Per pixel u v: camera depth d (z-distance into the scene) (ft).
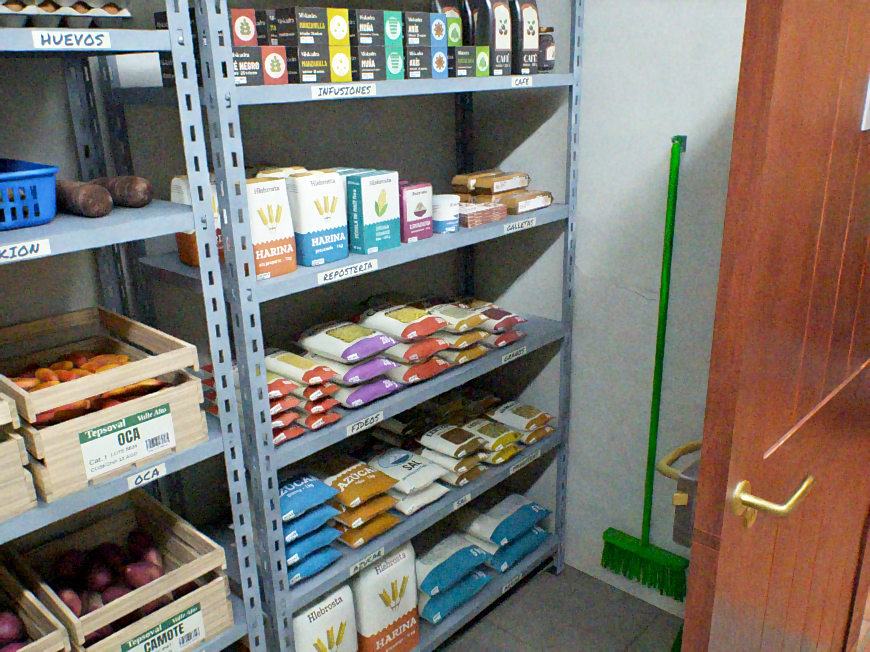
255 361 4.816
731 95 6.085
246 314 4.692
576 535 8.434
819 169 3.354
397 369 6.180
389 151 7.296
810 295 3.650
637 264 7.049
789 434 3.818
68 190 4.220
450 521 8.041
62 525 5.658
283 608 5.459
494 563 7.755
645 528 7.572
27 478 3.958
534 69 6.467
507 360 6.884
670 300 6.916
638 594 8.056
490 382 8.720
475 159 8.023
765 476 3.658
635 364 7.344
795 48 2.817
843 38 3.225
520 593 8.190
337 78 4.944
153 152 5.579
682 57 6.271
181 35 4.032
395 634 6.618
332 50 4.870
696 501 3.416
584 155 7.129
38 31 3.525
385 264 5.498
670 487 7.437
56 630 4.279
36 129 4.967
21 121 4.892
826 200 3.513
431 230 5.945
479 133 7.898
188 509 6.451
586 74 6.899
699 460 3.560
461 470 6.829
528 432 7.678
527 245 7.853
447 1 6.368
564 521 8.317
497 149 7.795
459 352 6.551
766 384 3.379
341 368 5.707
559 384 7.877
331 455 6.484
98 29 3.719
